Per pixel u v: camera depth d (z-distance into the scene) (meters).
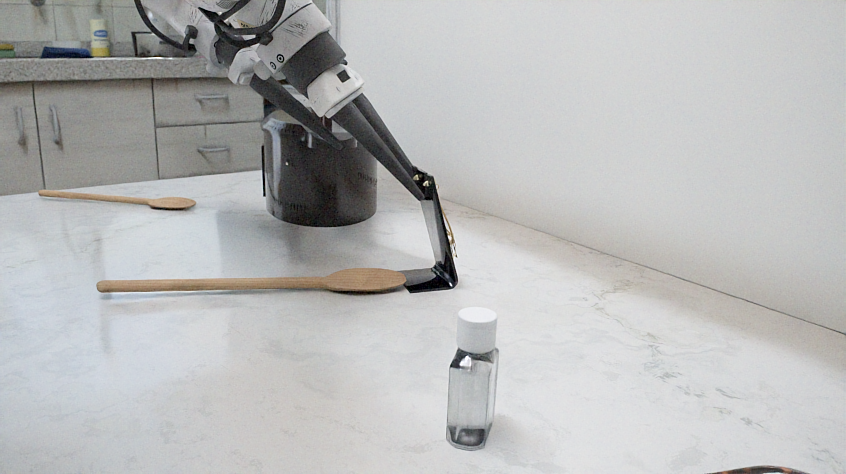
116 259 0.731
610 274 0.733
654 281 0.715
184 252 0.762
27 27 2.246
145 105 2.070
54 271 0.688
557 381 0.497
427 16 1.024
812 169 0.595
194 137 2.187
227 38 0.598
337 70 0.655
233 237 0.825
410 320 0.598
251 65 0.694
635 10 0.723
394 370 0.506
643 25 0.718
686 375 0.510
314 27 0.621
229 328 0.569
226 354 0.522
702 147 0.682
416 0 1.041
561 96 0.828
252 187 1.098
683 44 0.682
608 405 0.465
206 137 2.211
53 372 0.483
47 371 0.484
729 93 0.650
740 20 0.629
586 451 0.411
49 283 0.655
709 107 0.669
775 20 0.602
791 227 0.618
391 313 0.612
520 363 0.523
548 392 0.481
